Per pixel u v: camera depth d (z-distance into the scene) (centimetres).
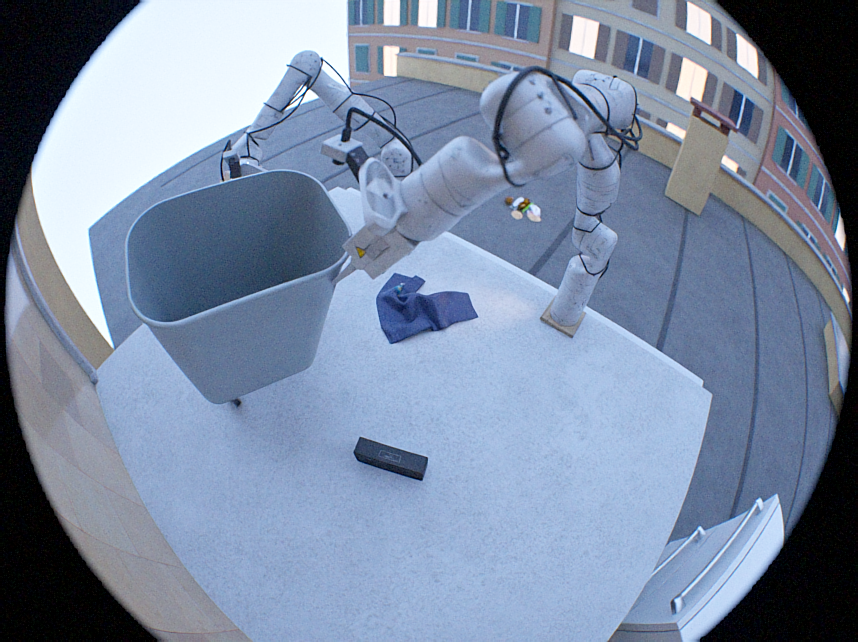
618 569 57.6
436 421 83.7
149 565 37.7
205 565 54.0
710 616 34.3
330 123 407.4
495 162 32.2
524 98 25.5
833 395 142.9
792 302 239.8
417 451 78.7
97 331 156.2
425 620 52.8
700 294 233.0
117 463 61.3
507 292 111.3
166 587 36.1
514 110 26.2
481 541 65.1
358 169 38.3
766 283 254.1
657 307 221.1
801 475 113.9
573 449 78.9
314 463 75.2
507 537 65.6
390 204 35.6
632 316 214.6
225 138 401.2
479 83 511.7
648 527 63.6
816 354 190.9
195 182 320.3
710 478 138.9
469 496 72.0
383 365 93.2
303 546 62.1
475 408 86.2
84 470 39.8
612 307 219.0
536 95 25.4
